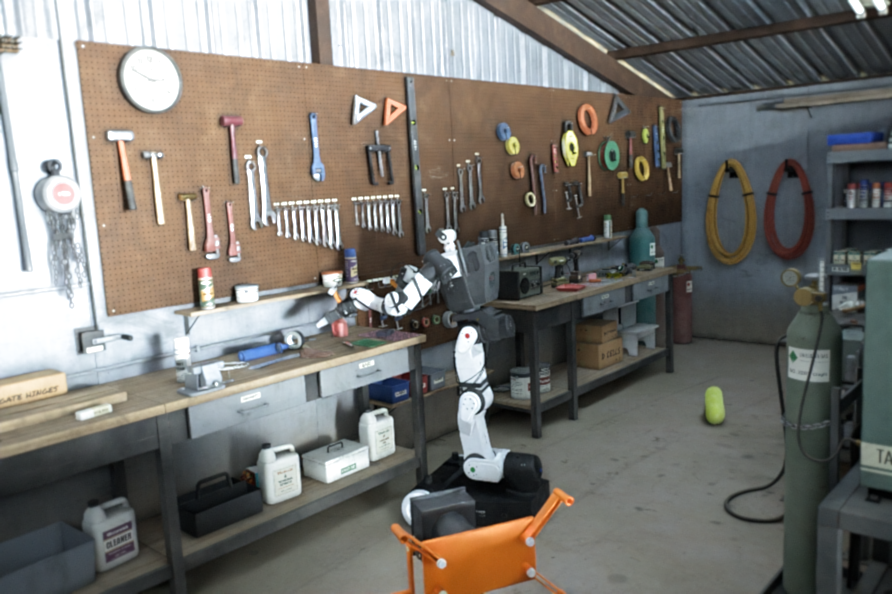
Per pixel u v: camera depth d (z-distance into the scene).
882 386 2.301
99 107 3.395
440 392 5.259
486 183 5.458
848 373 3.316
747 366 6.751
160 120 3.610
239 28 4.041
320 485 3.978
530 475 3.837
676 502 4.071
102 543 3.155
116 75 3.442
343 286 4.339
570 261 6.389
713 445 4.877
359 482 3.991
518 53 5.852
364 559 3.626
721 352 7.309
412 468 4.279
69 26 3.399
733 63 6.760
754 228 7.329
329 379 3.747
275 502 3.767
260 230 4.062
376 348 3.955
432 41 5.142
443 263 3.640
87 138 3.369
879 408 2.315
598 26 6.329
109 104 3.427
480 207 5.424
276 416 4.242
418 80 4.883
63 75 3.297
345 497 3.916
